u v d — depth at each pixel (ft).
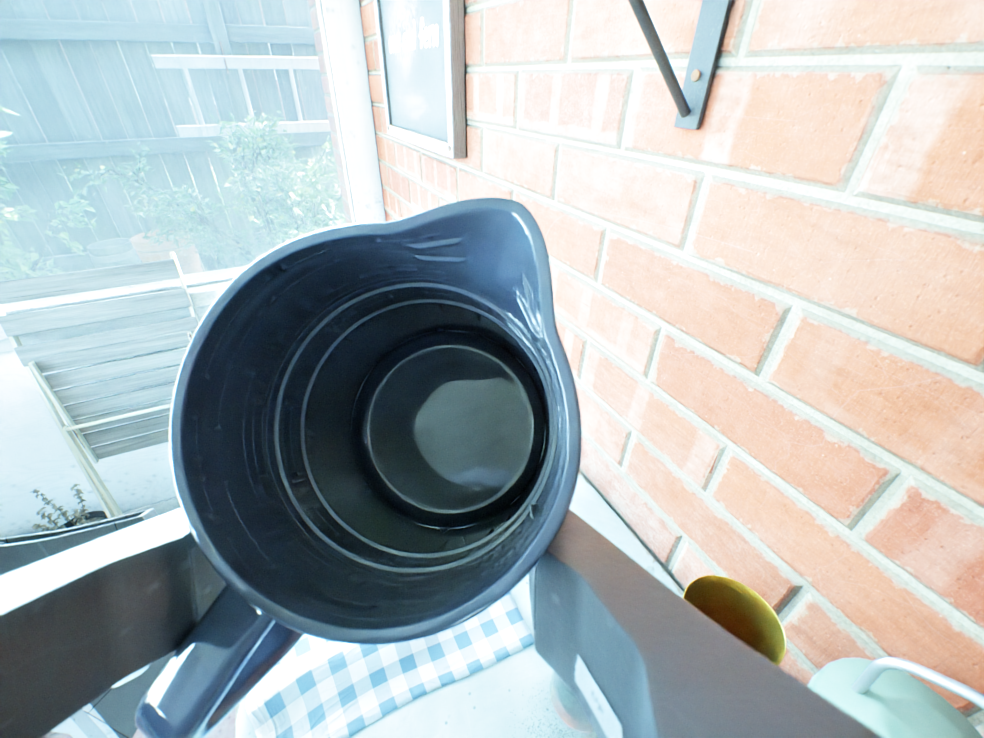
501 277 0.348
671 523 1.572
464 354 0.632
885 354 0.846
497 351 0.620
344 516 0.468
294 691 1.252
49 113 8.168
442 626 0.265
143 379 3.942
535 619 0.304
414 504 0.608
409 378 0.634
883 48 0.739
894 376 0.841
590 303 1.672
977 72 0.648
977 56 0.649
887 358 0.845
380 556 0.419
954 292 0.733
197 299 3.968
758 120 0.953
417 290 0.443
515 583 0.265
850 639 1.050
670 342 1.350
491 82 1.928
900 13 0.706
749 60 0.948
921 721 0.708
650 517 1.659
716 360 1.222
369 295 0.424
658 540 1.649
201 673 0.290
